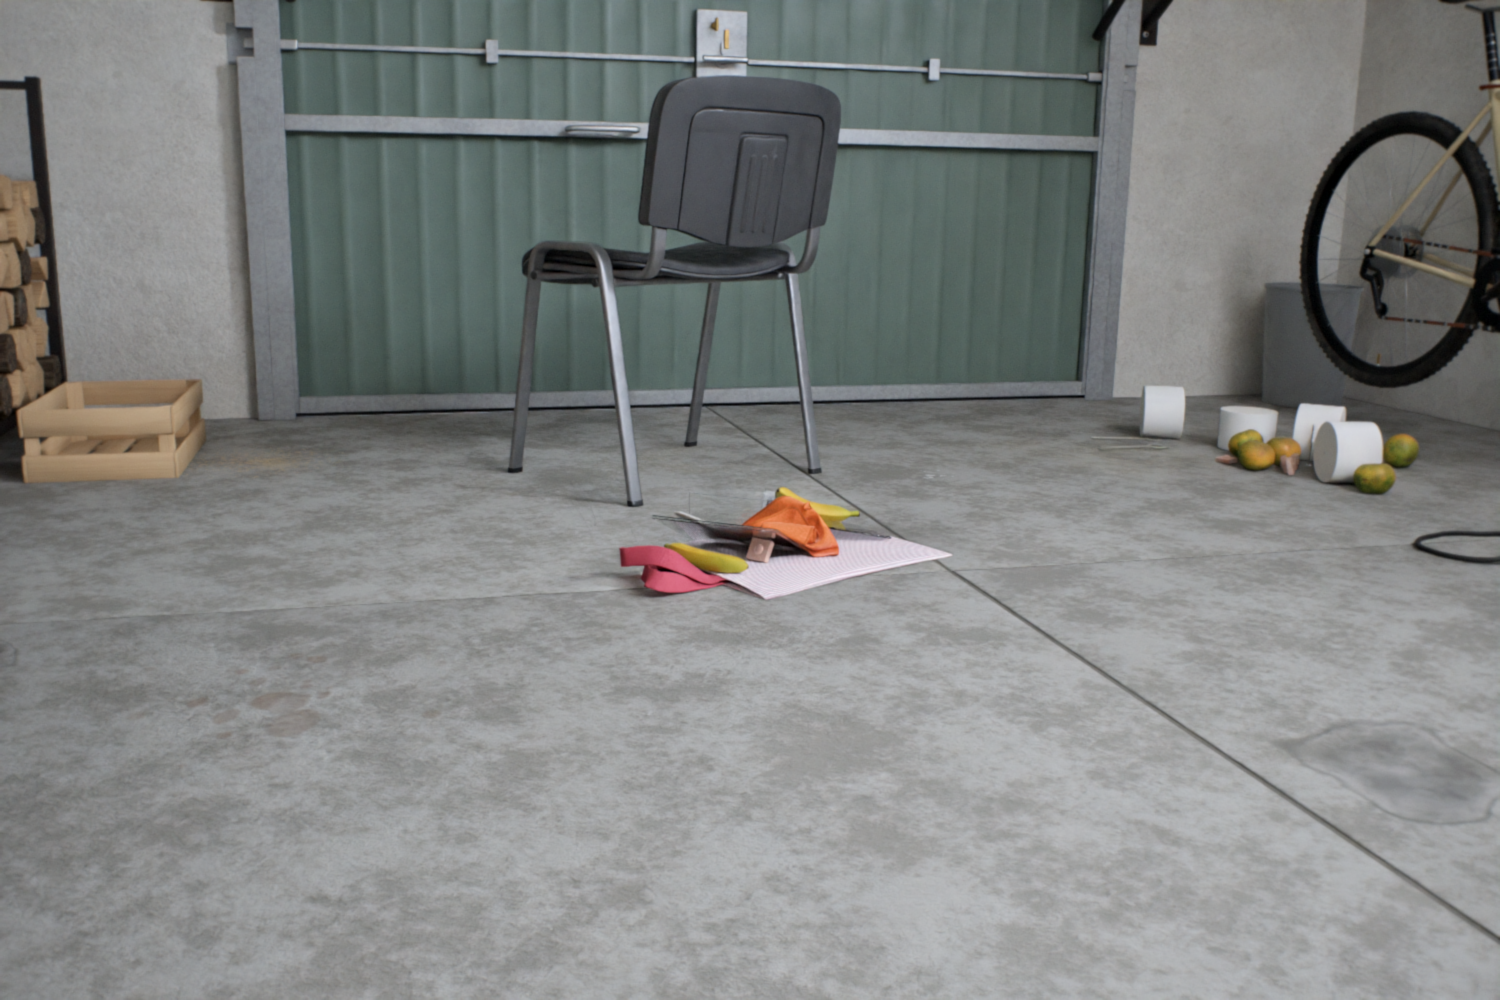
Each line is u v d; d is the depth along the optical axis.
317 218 3.456
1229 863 1.213
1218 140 4.043
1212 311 4.168
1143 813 1.312
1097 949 1.070
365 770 1.383
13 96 3.225
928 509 2.597
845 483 2.824
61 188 3.297
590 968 1.034
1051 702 1.602
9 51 3.202
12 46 3.201
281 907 1.113
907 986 1.016
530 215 3.580
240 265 3.441
